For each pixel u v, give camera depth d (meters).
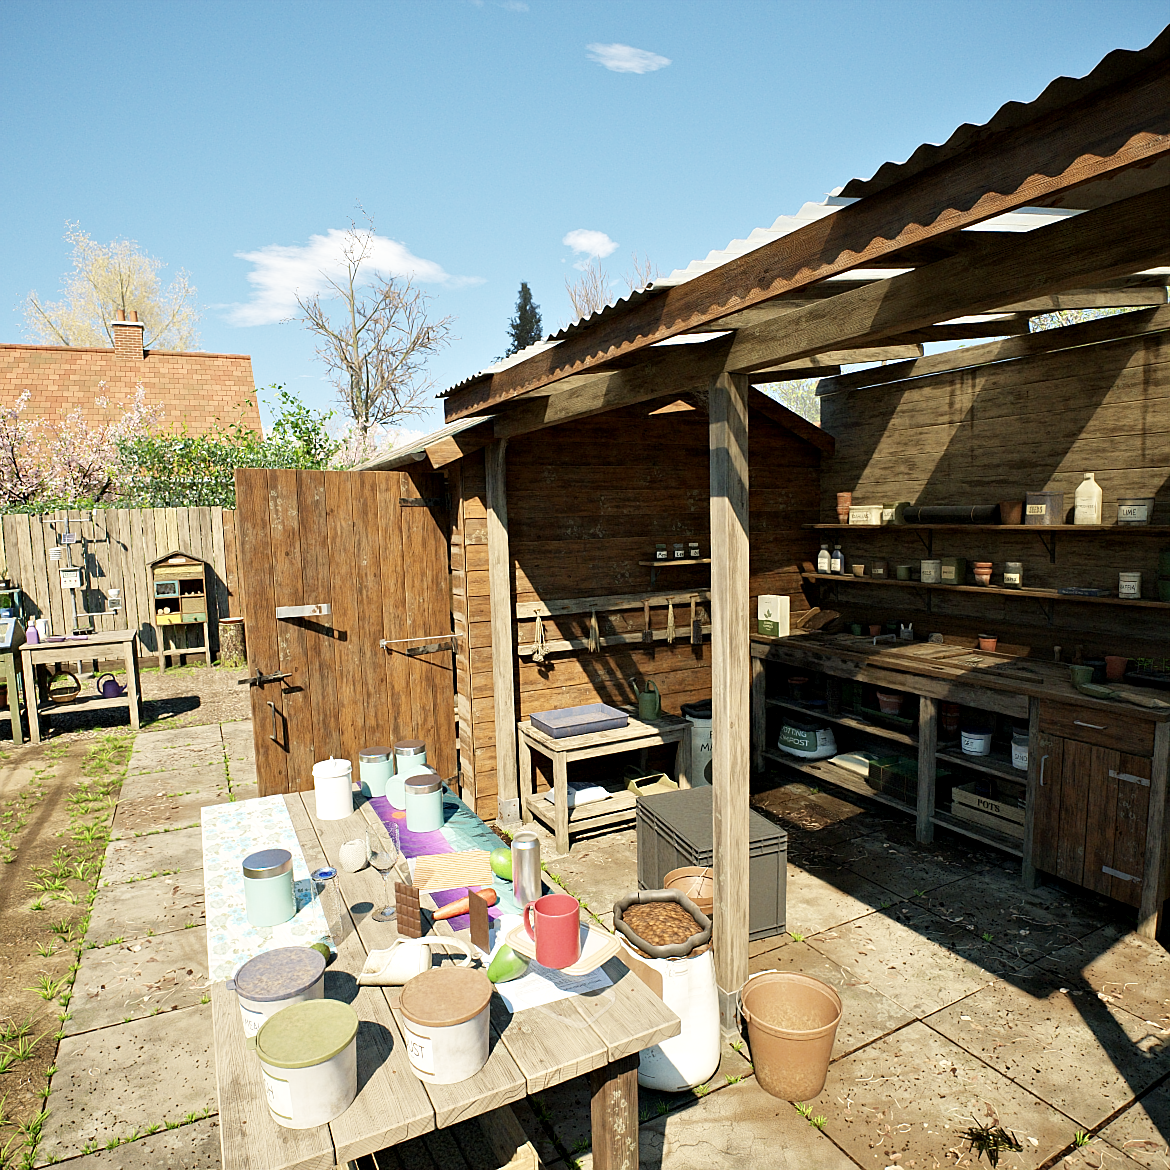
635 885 3.465
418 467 4.683
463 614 4.051
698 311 1.883
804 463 5.032
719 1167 1.921
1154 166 1.463
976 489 4.065
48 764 5.350
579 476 4.286
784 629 4.737
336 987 1.467
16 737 5.893
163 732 6.201
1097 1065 2.208
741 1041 2.397
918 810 3.808
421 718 4.137
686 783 4.122
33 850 3.942
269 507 3.460
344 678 3.783
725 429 2.220
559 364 2.587
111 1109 2.140
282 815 2.350
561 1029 1.334
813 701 4.737
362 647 3.849
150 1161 1.956
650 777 4.350
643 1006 1.392
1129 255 1.237
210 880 1.921
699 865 2.856
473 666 4.087
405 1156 1.686
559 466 4.227
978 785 3.702
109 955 2.949
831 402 4.941
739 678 2.313
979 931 2.976
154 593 8.629
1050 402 3.668
